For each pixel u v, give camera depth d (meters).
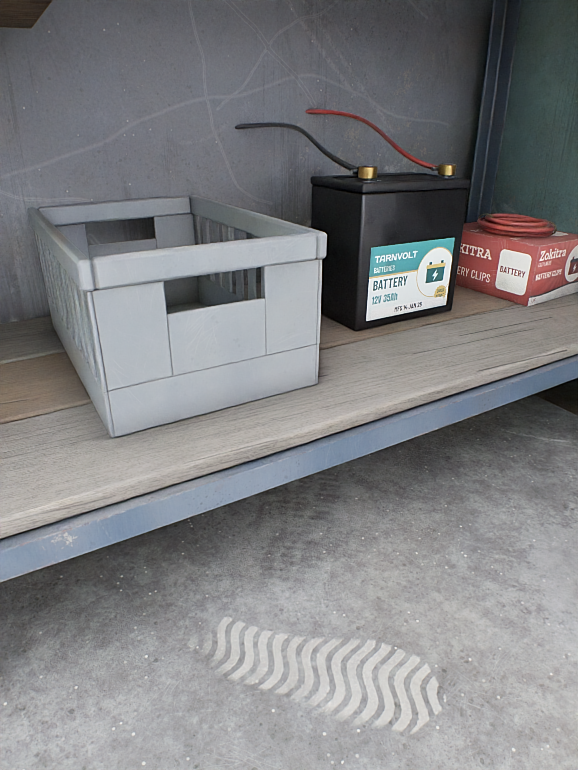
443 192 0.731
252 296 0.686
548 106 1.067
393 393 0.581
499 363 0.656
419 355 0.677
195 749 0.450
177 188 0.898
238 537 0.692
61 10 0.714
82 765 0.435
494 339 0.729
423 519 0.724
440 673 0.517
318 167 1.018
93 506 0.428
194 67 0.834
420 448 0.883
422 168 1.147
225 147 0.911
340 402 0.562
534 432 0.929
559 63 1.024
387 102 1.038
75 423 0.520
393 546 0.678
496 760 0.440
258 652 0.539
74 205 0.708
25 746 0.447
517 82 1.113
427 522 0.719
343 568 0.644
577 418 0.974
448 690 0.500
